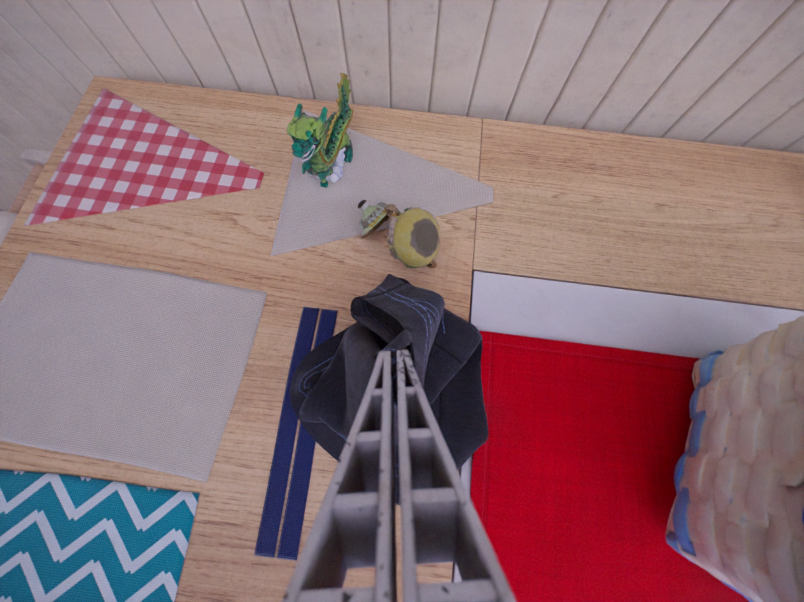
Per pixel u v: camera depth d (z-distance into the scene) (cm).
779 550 14.9
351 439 8.1
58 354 26.8
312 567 5.8
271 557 22.8
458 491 6.7
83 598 21.9
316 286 28.9
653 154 33.7
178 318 27.8
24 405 25.6
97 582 22.2
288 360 26.9
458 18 28.2
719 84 30.6
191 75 36.8
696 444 21.9
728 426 20.2
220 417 25.5
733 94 31.3
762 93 30.9
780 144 35.7
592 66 30.5
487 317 28.3
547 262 29.9
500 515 23.5
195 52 34.1
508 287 29.1
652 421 25.6
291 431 25.2
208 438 25.0
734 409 20.2
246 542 23.1
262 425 25.4
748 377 20.3
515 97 34.5
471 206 31.5
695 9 25.5
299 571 5.6
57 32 33.9
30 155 40.9
